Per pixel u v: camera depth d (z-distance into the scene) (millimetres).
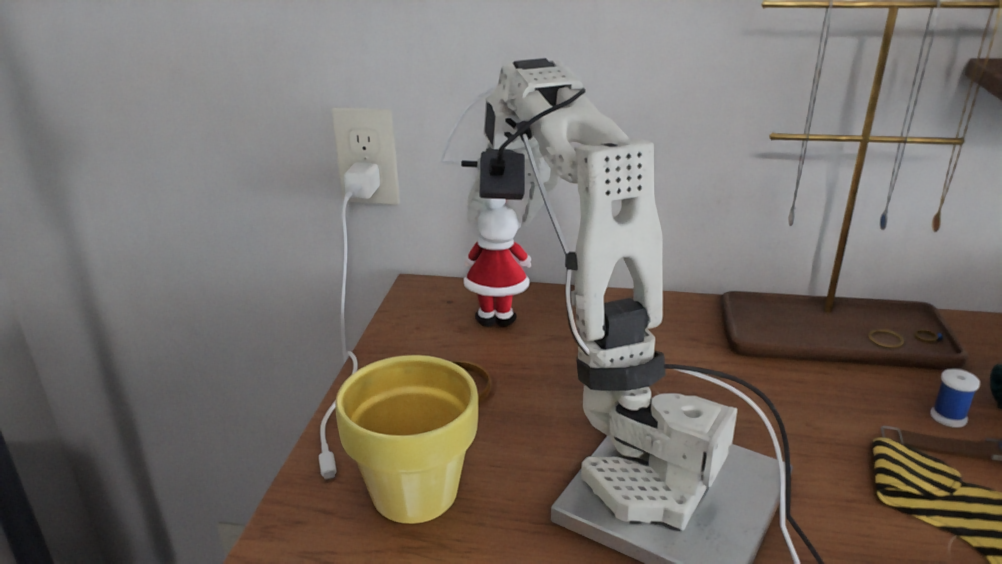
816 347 768
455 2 806
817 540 573
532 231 915
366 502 611
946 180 766
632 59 805
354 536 581
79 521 1260
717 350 794
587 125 601
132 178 966
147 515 1259
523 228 915
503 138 682
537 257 930
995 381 706
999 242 836
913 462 635
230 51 869
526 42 814
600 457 602
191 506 1233
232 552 569
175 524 1259
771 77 792
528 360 781
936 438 668
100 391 1146
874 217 844
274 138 911
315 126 895
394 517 588
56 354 1125
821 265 879
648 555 548
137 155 950
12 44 907
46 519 1186
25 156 975
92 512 1276
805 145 758
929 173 813
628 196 545
